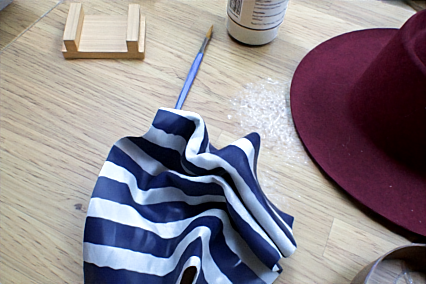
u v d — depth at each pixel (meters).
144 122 0.418
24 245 0.334
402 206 0.380
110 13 0.514
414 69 0.346
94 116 0.417
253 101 0.447
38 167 0.377
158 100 0.437
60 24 0.494
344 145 0.418
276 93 0.458
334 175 0.393
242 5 0.451
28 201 0.356
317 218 0.371
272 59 0.490
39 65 0.451
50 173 0.374
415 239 0.367
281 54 0.497
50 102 0.422
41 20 0.495
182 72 0.464
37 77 0.441
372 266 0.309
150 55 0.476
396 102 0.373
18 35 0.477
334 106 0.449
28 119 0.407
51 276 0.321
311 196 0.384
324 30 0.531
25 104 0.418
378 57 0.404
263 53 0.495
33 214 0.350
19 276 0.319
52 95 0.428
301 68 0.478
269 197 0.379
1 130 0.397
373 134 0.412
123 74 0.455
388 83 0.378
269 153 0.409
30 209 0.352
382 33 0.525
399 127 0.381
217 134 0.417
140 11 0.521
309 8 0.556
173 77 0.459
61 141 0.396
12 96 0.423
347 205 0.382
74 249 0.335
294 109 0.439
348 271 0.344
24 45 0.468
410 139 0.379
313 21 0.540
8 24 0.486
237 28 0.485
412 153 0.388
